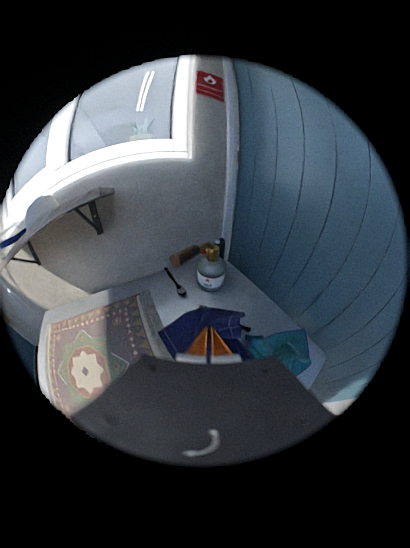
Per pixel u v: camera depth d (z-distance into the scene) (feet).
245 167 1.113
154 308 1.003
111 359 0.533
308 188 0.588
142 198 0.968
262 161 0.868
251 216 1.357
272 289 1.318
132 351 0.641
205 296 1.164
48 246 0.515
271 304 1.044
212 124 0.722
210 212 1.465
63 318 0.653
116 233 1.007
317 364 0.410
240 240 1.705
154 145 0.743
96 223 0.817
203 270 1.083
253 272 1.607
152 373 0.166
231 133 0.836
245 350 0.697
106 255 1.052
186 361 0.252
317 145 0.279
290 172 0.667
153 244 1.316
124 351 0.624
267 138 0.639
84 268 0.940
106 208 0.816
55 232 0.537
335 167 0.264
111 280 1.232
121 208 0.906
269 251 1.249
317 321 0.712
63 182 0.403
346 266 0.438
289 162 0.618
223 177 1.243
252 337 0.785
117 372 0.462
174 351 0.691
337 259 0.517
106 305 0.948
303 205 0.701
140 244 1.227
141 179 0.851
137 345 0.692
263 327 0.857
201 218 1.452
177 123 0.651
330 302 0.591
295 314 1.000
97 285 1.138
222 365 0.214
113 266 1.165
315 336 0.705
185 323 0.895
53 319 0.559
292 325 0.815
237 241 1.779
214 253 1.034
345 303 0.434
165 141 0.761
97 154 0.489
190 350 0.332
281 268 1.134
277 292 1.244
